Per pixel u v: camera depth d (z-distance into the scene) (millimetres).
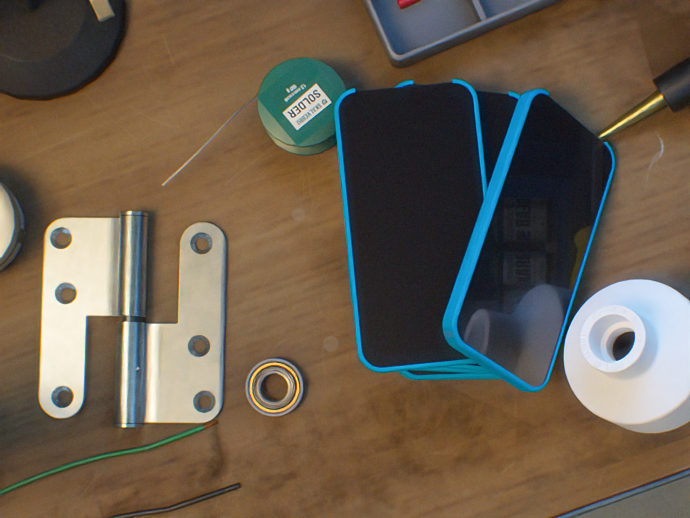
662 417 694
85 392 748
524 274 708
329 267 757
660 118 766
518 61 767
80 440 748
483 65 767
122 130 761
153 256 756
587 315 717
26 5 733
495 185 699
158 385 746
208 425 748
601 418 753
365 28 768
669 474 752
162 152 761
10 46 745
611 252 760
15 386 750
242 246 757
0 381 750
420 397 753
